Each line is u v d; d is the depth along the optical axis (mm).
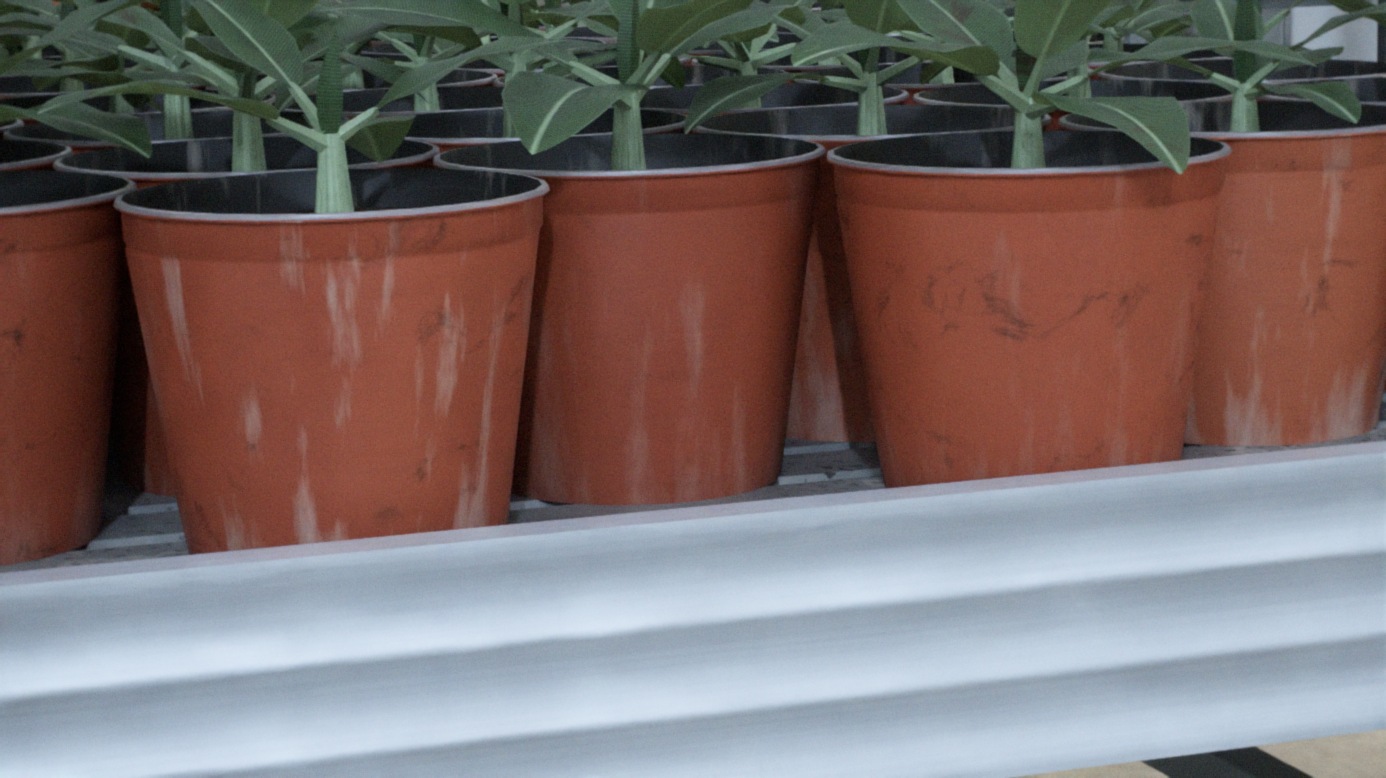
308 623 1302
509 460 1404
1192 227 1462
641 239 1464
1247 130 1646
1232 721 1451
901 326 1472
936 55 1478
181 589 1280
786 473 1570
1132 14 1751
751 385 1509
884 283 1474
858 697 1387
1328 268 1587
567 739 1347
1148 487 1417
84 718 1278
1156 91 1902
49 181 1519
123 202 1373
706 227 1471
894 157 1579
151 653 1283
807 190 1515
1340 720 1468
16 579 1268
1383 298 1617
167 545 1441
